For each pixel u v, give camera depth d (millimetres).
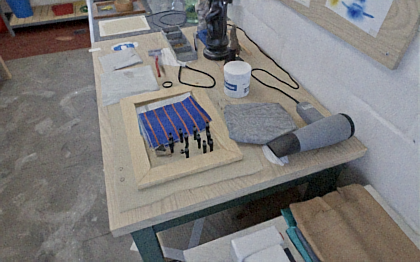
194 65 1175
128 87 1054
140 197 701
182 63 1142
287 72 1113
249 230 741
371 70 755
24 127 2253
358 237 676
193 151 814
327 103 959
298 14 991
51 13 3636
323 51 914
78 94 2578
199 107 909
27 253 1507
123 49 1287
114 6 1701
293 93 1019
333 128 771
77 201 1740
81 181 1853
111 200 698
